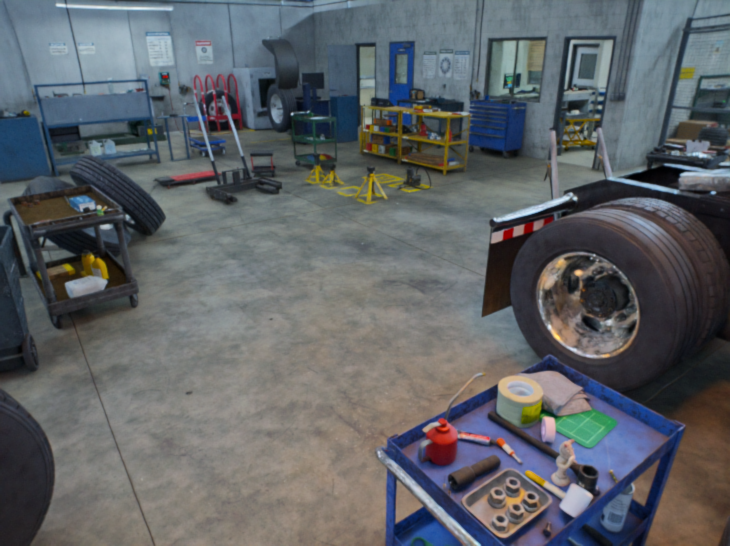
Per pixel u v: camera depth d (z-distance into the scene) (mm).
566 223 2624
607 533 1548
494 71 10585
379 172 8642
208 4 12817
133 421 2765
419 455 1333
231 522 2161
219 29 13186
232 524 2152
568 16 8391
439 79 11153
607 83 8139
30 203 3917
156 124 11833
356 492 2306
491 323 3736
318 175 8073
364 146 10310
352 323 3746
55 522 2153
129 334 3632
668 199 2917
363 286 4352
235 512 2209
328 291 4264
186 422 2755
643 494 2272
